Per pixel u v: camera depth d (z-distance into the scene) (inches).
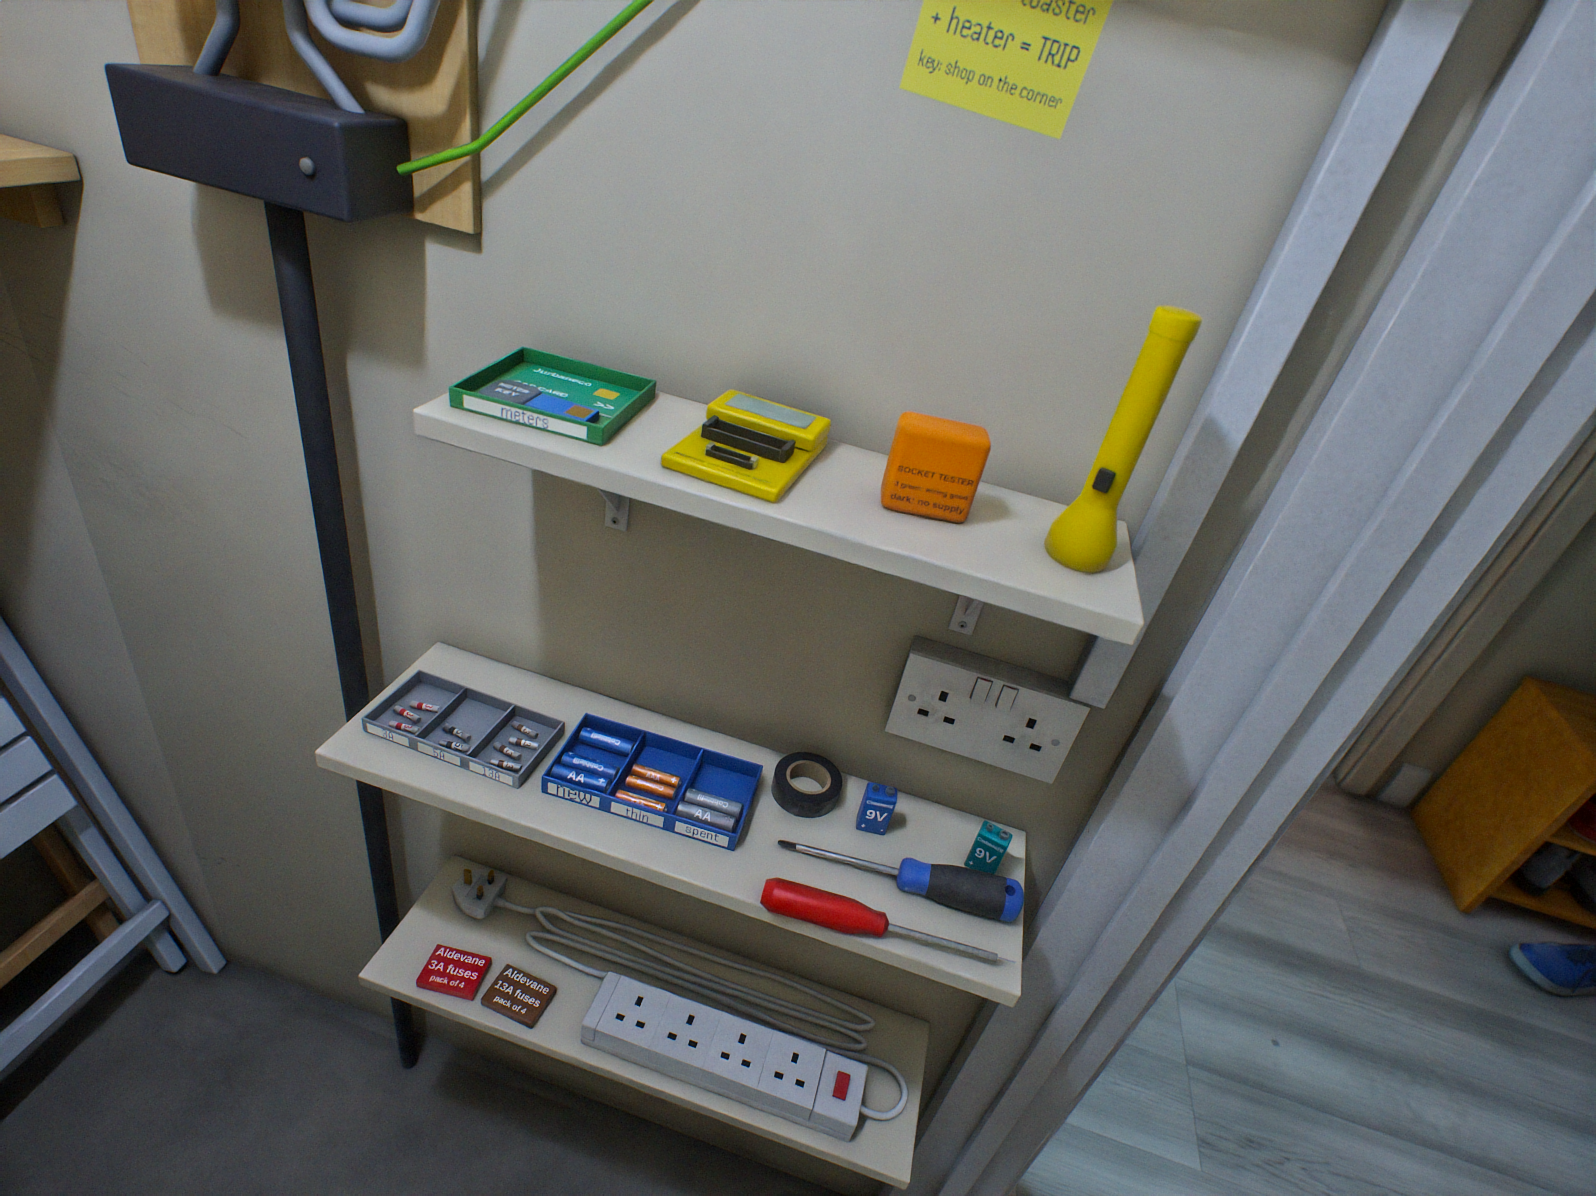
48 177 25.14
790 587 27.39
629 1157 46.98
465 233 23.96
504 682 31.46
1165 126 18.65
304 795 40.47
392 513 29.99
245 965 51.48
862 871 27.32
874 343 22.68
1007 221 20.39
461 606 31.48
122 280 27.73
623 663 30.92
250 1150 43.96
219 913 48.85
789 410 23.14
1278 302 18.99
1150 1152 52.60
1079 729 26.10
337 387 27.79
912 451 20.13
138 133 21.44
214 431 30.09
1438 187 17.82
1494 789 75.45
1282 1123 55.79
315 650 34.83
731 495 20.24
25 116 25.53
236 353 28.10
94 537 34.65
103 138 25.25
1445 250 17.23
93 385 30.40
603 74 20.94
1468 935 73.04
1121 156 19.14
